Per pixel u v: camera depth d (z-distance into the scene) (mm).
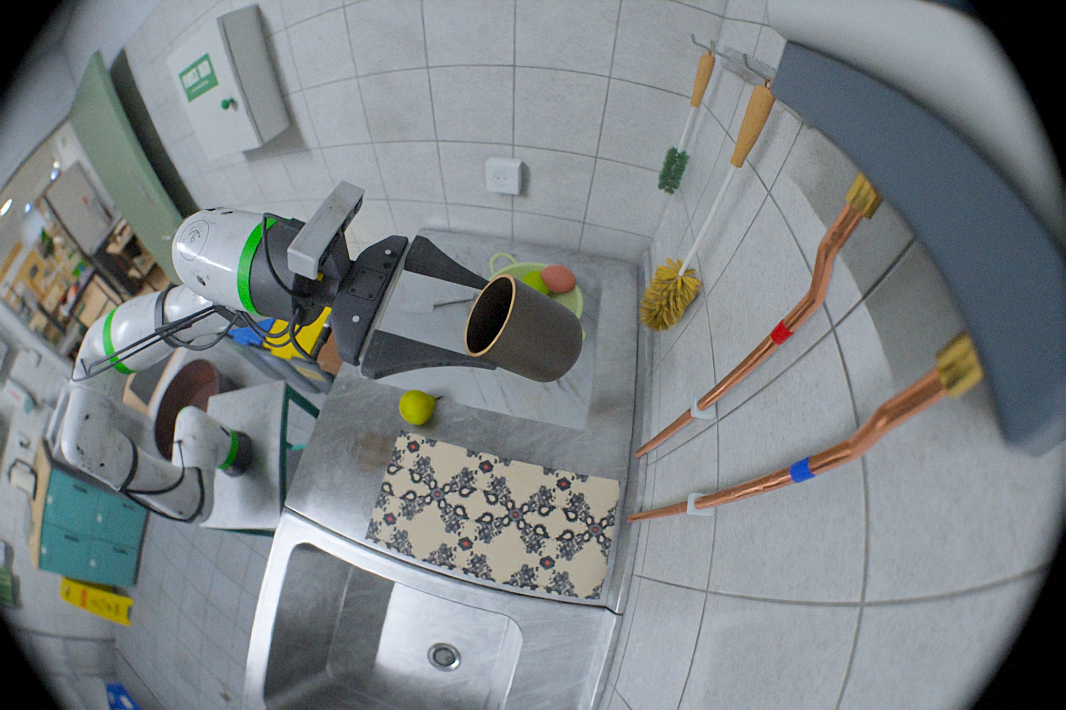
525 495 584
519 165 707
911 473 81
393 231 1016
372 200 911
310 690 435
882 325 124
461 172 782
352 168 810
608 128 598
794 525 172
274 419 831
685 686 193
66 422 155
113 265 1711
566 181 745
